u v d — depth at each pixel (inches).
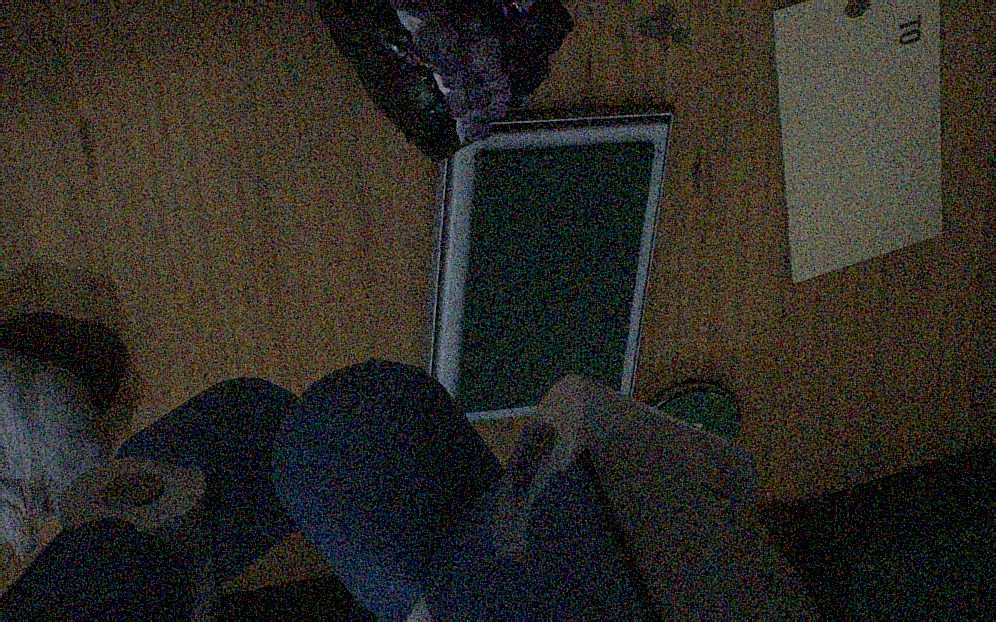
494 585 6.07
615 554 4.76
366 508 6.43
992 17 19.19
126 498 7.23
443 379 18.79
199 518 7.25
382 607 6.71
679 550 4.60
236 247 17.55
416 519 6.48
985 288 21.20
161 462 7.53
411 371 6.70
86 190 16.71
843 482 22.10
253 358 18.28
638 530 4.79
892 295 20.78
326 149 17.32
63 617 6.52
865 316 20.81
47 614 6.52
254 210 17.40
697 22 17.99
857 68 18.86
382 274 18.28
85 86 16.19
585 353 19.10
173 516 7.12
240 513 7.51
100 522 7.07
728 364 20.49
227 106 16.74
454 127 15.52
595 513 5.05
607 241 18.43
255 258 17.68
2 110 16.05
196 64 16.43
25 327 17.24
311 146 17.25
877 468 22.17
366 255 18.09
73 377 16.69
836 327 20.75
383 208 17.88
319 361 18.57
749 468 5.75
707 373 20.45
